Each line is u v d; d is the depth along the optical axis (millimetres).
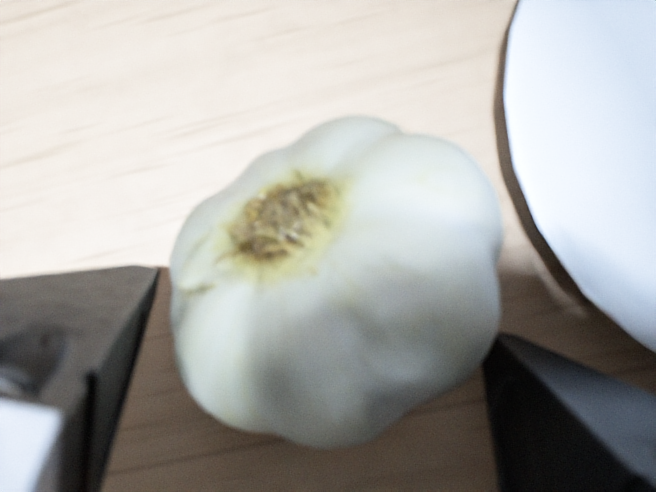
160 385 141
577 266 118
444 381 100
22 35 151
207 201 122
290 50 143
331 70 141
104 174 146
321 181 109
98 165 147
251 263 108
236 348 104
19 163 149
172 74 146
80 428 81
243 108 143
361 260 99
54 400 69
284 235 105
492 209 106
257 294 105
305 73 142
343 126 116
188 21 146
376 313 96
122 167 146
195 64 145
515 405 112
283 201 110
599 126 126
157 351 142
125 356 102
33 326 88
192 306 110
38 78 150
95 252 145
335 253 101
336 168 111
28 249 147
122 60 148
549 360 114
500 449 113
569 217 120
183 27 146
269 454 137
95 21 149
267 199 113
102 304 101
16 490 57
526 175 121
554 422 97
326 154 113
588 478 86
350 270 99
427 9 139
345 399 98
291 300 101
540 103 122
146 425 141
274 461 137
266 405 102
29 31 151
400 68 139
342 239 102
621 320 117
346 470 135
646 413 97
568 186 121
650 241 123
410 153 107
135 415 141
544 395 101
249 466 137
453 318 97
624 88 129
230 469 138
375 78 140
